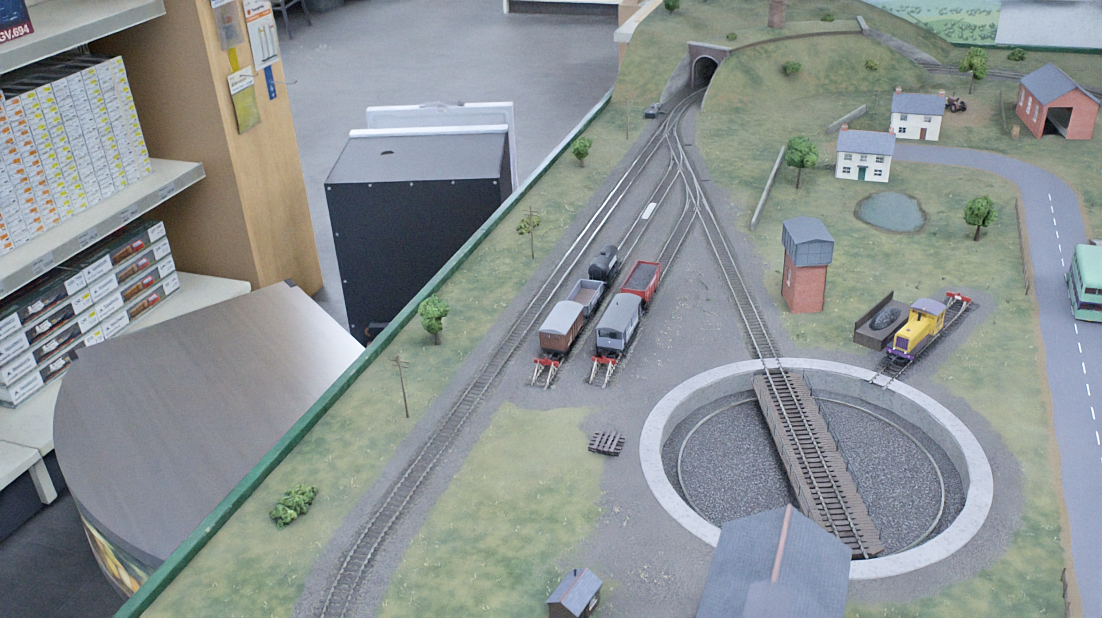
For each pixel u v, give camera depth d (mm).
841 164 1597
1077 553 861
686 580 855
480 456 1017
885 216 1474
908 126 1741
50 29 2179
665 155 1731
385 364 1178
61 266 2434
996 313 1219
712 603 723
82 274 2411
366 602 849
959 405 1057
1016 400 1061
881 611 815
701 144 1769
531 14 6172
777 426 1041
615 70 5041
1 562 2096
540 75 5022
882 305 1209
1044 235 1395
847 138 1588
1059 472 956
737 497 984
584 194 1596
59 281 2365
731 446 1055
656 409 1073
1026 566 851
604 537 905
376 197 2411
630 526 917
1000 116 1828
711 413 1108
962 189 1548
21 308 2254
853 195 1546
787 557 729
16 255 2181
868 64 2013
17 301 2284
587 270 1366
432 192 2401
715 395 1127
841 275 1321
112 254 2497
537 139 4207
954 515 948
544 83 4900
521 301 1298
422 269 2512
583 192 1603
